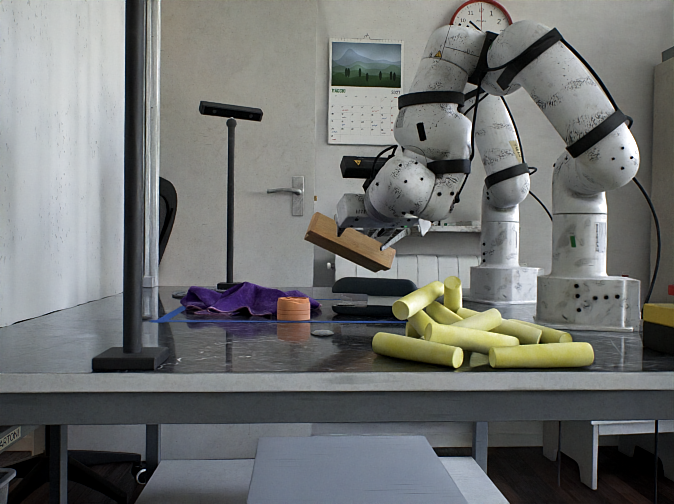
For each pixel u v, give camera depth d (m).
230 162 1.582
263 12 2.219
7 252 0.839
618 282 0.864
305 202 2.246
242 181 2.221
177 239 2.202
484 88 0.938
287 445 1.341
